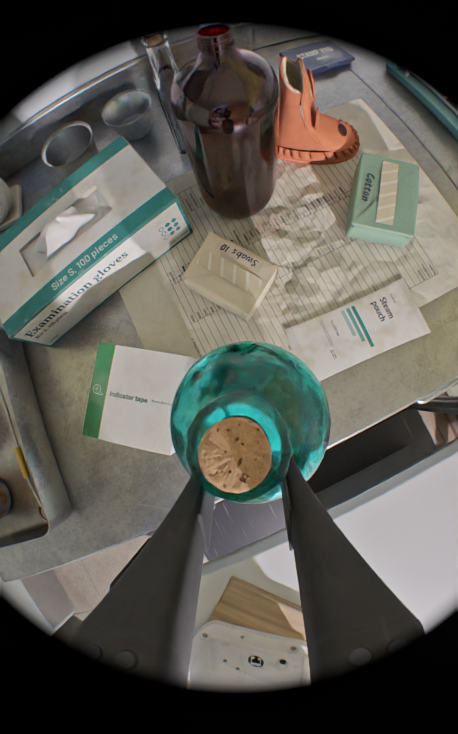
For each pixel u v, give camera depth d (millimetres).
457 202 328
